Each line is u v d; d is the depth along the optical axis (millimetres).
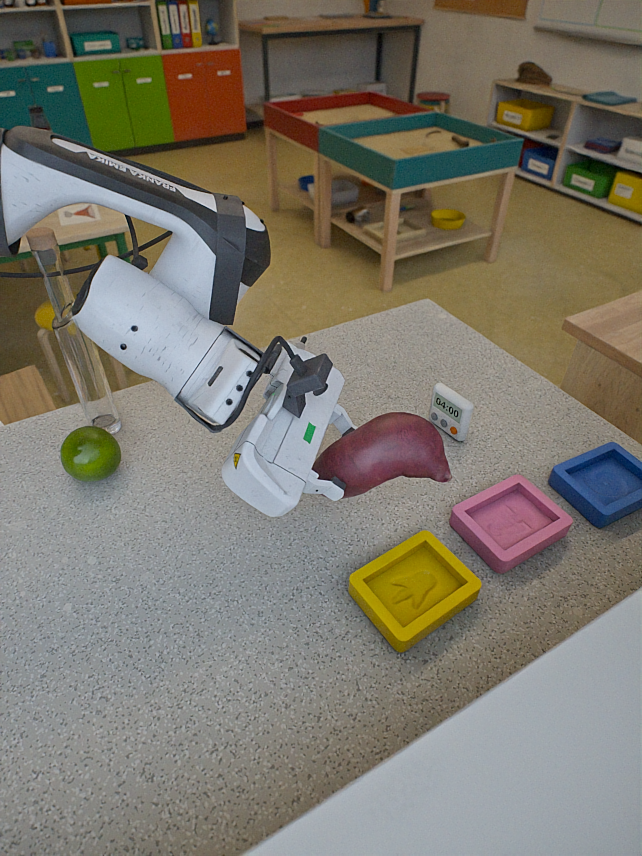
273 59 5192
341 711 486
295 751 462
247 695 497
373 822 290
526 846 282
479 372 874
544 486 690
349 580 557
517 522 631
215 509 661
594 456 691
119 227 2003
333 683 505
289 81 5384
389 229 2635
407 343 937
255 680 507
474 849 281
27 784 442
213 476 702
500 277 3003
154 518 651
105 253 2645
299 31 4518
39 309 2039
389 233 2649
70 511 658
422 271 3055
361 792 301
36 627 545
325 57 5418
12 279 2984
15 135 449
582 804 296
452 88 4967
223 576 591
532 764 311
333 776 448
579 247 3310
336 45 5402
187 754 460
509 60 4356
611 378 1179
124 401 817
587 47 3782
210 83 4667
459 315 2692
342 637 539
